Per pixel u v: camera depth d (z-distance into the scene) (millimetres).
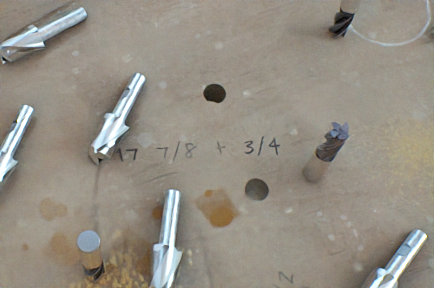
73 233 592
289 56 661
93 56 661
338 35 660
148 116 636
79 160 619
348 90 646
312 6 683
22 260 583
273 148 623
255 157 620
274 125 632
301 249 586
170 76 652
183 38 669
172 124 633
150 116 636
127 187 609
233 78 651
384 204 602
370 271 579
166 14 680
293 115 636
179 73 654
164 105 640
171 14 680
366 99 642
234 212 599
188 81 650
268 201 603
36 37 648
